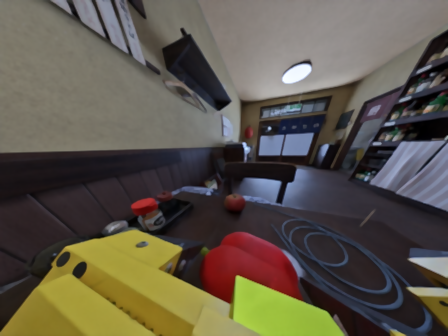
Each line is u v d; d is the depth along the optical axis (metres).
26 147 0.307
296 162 3.420
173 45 0.623
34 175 0.312
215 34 1.173
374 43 1.344
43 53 0.315
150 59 0.599
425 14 1.053
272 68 1.721
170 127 0.779
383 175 1.358
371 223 0.219
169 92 0.739
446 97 1.049
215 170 1.704
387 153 1.476
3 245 0.292
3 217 0.288
